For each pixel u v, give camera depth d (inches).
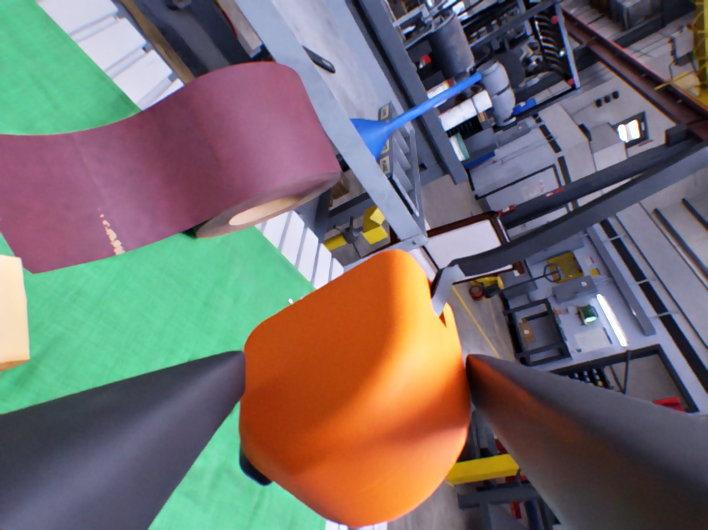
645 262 310.23
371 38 54.24
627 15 504.36
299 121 15.50
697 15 309.47
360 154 31.14
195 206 14.83
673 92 369.95
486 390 3.52
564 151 445.15
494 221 79.98
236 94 14.35
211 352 16.50
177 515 12.92
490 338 238.20
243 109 14.39
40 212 12.59
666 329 271.74
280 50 26.27
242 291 19.48
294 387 3.72
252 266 20.84
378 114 47.32
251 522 15.22
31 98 13.74
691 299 275.42
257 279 20.81
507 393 3.07
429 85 69.71
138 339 13.94
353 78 43.18
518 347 322.48
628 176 371.43
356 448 3.00
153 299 15.03
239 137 14.35
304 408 3.38
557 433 2.33
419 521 86.50
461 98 73.77
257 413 3.78
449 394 3.50
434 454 3.31
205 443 3.03
